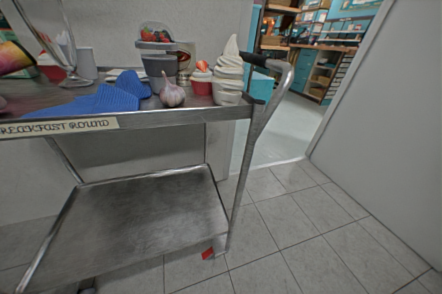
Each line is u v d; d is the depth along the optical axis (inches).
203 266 29.08
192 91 16.27
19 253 29.00
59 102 11.81
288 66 11.45
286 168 53.25
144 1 19.78
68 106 10.82
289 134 73.26
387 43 33.20
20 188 29.23
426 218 31.02
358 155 41.28
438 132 28.26
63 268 19.74
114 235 23.28
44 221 34.01
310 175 51.11
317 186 47.31
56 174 29.79
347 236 35.33
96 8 18.88
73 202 27.27
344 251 32.70
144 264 28.78
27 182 28.97
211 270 28.65
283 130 76.24
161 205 27.82
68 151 27.93
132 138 30.23
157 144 32.75
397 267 30.87
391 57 32.89
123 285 26.23
